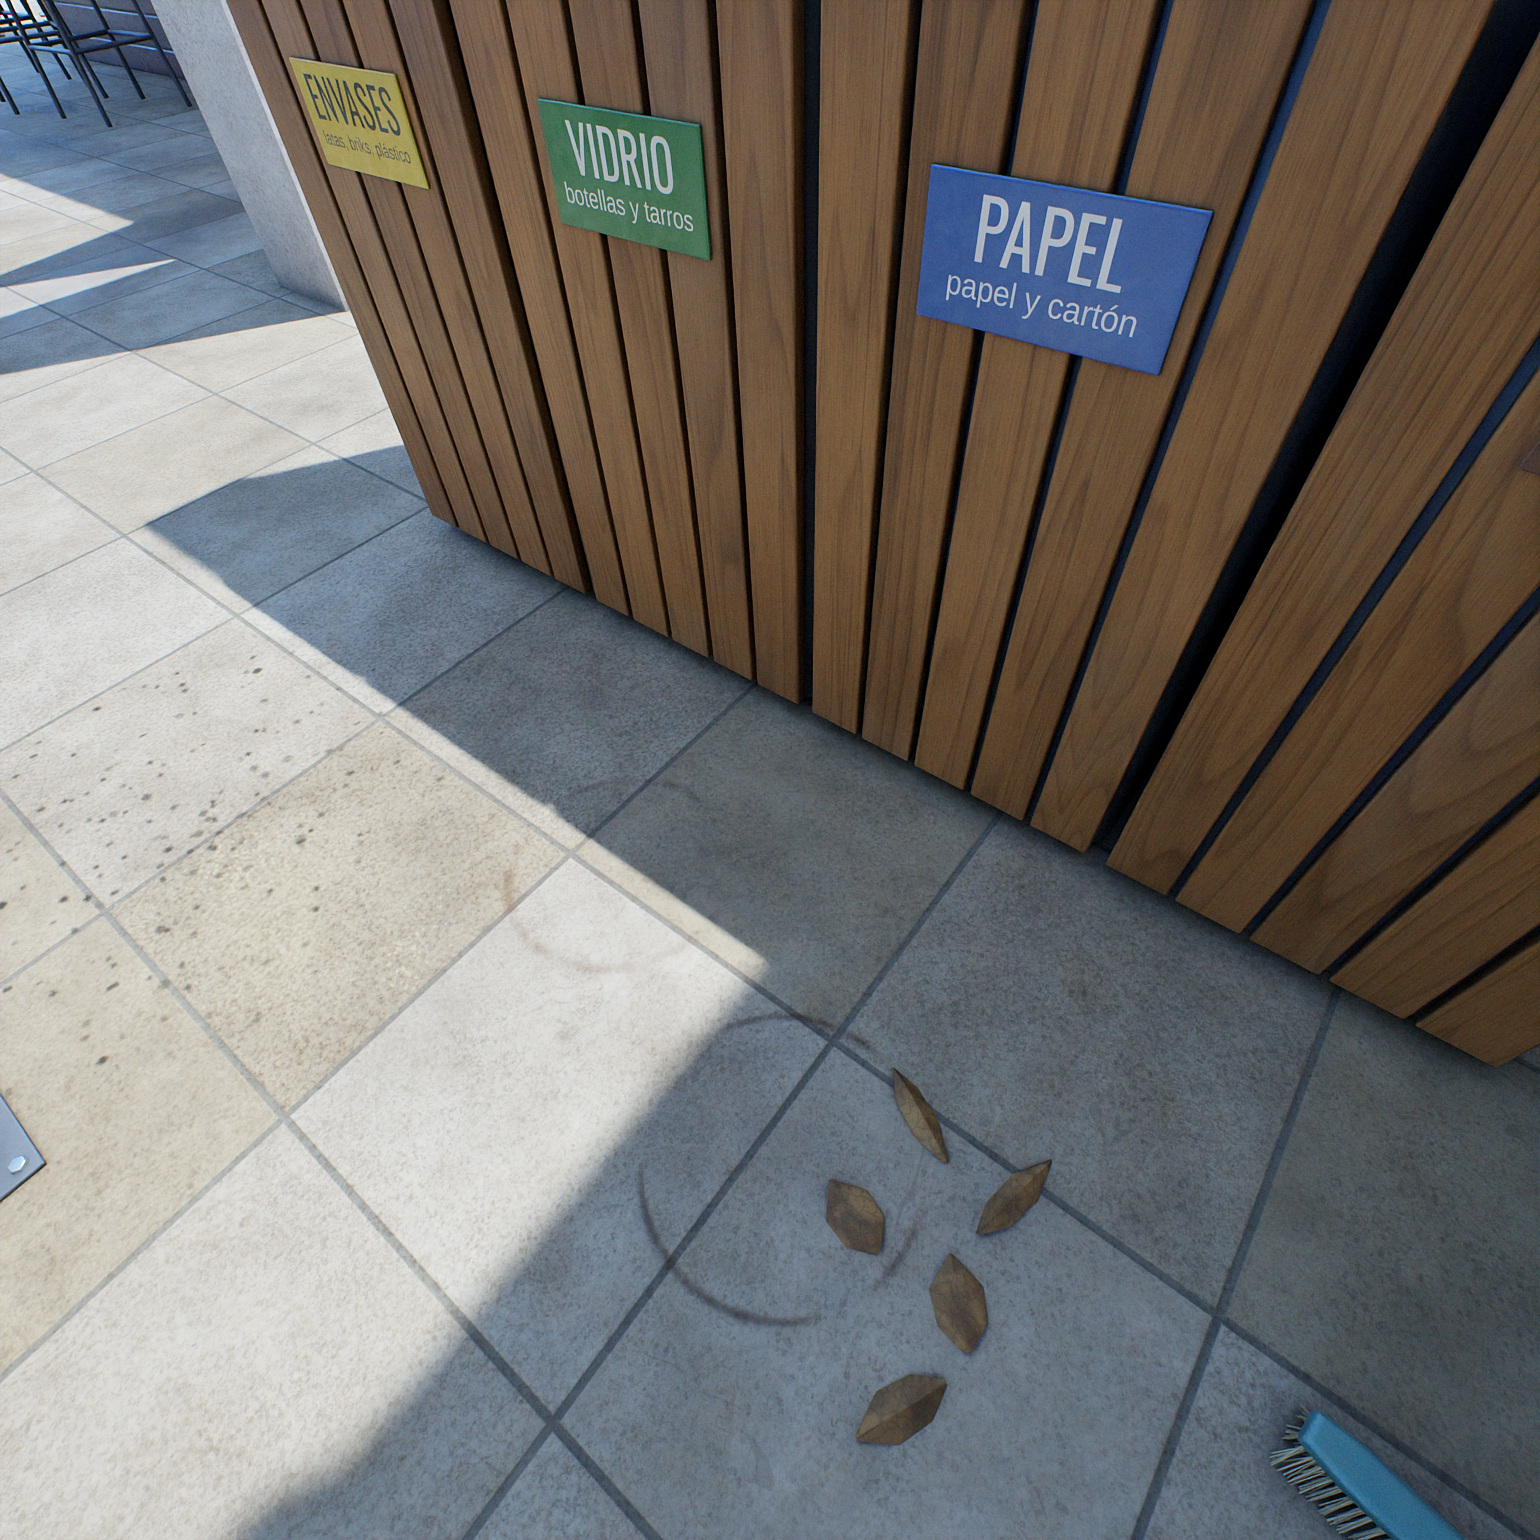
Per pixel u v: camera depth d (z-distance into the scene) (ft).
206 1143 2.662
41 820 3.550
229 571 4.666
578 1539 2.025
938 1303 2.303
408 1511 2.070
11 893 3.313
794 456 2.757
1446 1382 2.156
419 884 3.269
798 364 2.531
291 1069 2.808
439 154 2.882
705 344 2.685
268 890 3.271
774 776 3.556
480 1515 2.060
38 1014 2.972
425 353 3.738
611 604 4.142
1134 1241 2.389
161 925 3.192
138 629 4.362
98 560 4.784
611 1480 2.094
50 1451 2.172
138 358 6.559
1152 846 2.876
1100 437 2.078
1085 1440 2.109
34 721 3.944
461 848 3.373
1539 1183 2.446
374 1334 2.313
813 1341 2.265
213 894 3.274
